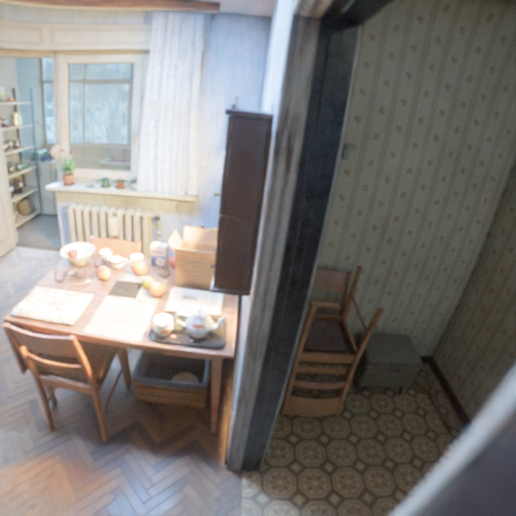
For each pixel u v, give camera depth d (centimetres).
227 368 229.2
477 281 205.2
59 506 124.1
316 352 179.6
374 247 203.7
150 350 144.4
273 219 91.5
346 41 70.1
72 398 181.2
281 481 153.0
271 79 128.8
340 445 176.7
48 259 330.9
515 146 169.4
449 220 194.0
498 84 153.6
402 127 168.8
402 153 175.8
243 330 137.1
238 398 126.7
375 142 173.6
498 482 5.5
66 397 180.7
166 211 314.7
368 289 218.3
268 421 135.2
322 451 172.4
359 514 137.3
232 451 147.4
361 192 187.4
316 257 98.3
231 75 257.3
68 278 175.1
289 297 103.0
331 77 73.6
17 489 127.2
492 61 148.4
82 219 309.8
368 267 210.4
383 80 157.3
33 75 388.0
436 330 236.4
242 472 156.2
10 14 227.3
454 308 226.7
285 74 74.0
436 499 7.1
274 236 93.9
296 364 173.7
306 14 65.0
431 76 154.3
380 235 199.9
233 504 138.7
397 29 144.1
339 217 194.9
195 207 312.7
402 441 179.5
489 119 163.0
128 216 298.9
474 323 202.3
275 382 122.9
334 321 203.1
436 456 168.8
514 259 171.0
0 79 331.0
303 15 66.2
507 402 5.7
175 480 146.5
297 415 196.6
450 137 169.6
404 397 214.8
